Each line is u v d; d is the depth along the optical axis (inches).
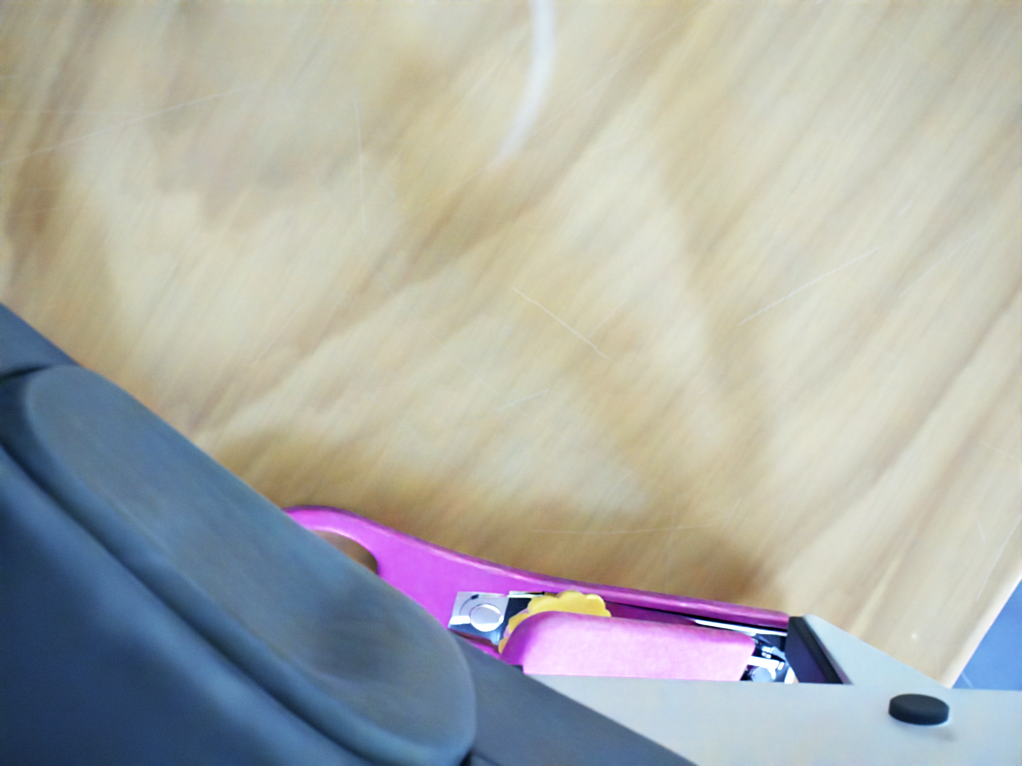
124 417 3.58
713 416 10.20
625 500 10.25
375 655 3.40
